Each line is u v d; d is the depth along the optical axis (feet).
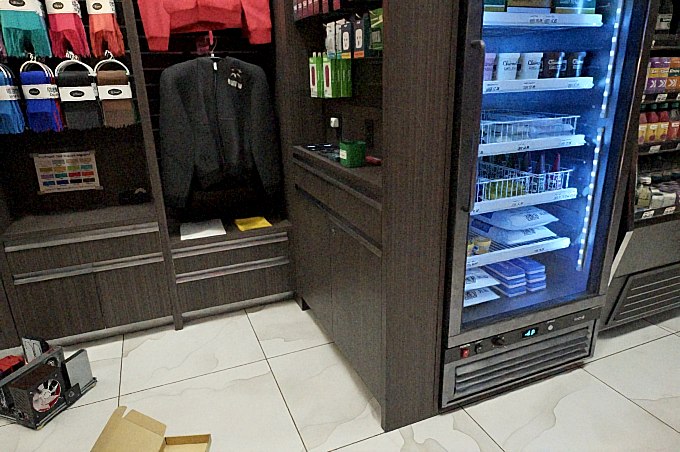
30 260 6.505
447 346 5.221
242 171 7.339
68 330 6.981
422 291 4.956
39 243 6.482
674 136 6.705
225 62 6.896
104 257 6.874
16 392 5.430
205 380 6.387
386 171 4.377
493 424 5.458
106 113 6.577
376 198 4.788
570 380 6.182
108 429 4.872
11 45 5.893
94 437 5.429
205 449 5.197
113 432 4.893
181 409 5.845
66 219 6.917
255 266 7.846
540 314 5.655
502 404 5.777
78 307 6.939
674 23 8.273
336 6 5.152
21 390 5.384
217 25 6.981
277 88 7.537
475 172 4.428
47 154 7.210
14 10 5.818
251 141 7.364
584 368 6.418
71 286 6.815
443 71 4.278
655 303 7.102
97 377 6.515
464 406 5.761
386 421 5.318
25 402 5.437
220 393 6.118
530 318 5.606
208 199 8.610
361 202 5.034
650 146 6.499
